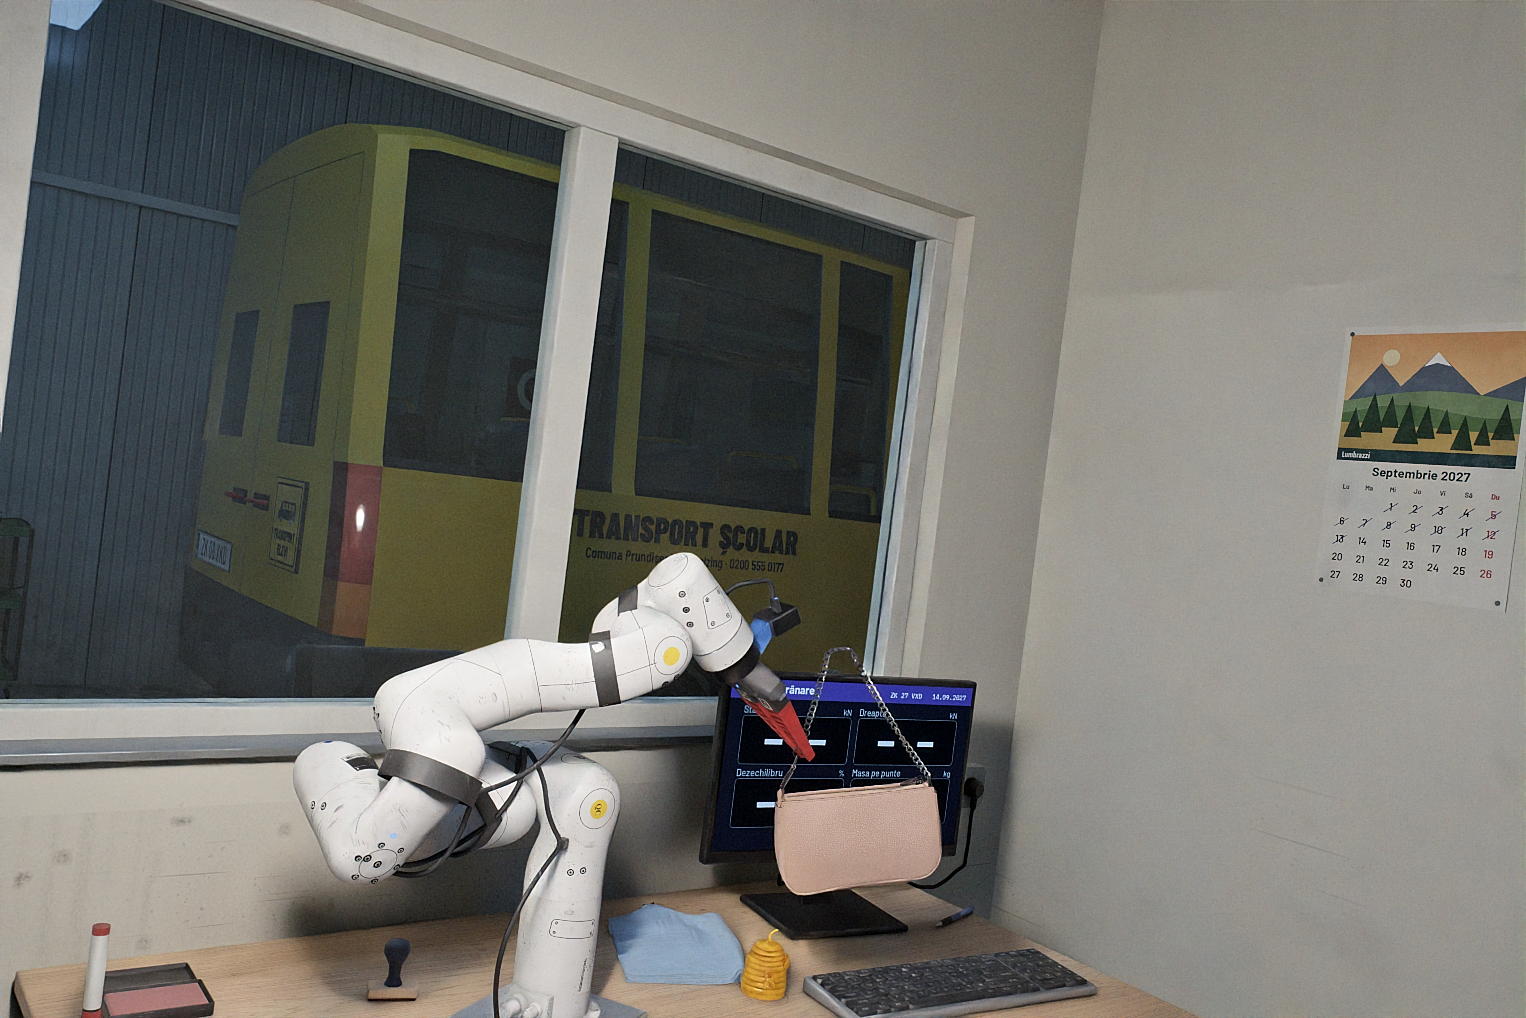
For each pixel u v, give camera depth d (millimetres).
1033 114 2475
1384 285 2070
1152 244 2433
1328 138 2170
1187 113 2398
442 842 1364
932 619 2419
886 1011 1639
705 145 2062
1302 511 2145
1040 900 2501
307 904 1713
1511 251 1920
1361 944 2003
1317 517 2124
